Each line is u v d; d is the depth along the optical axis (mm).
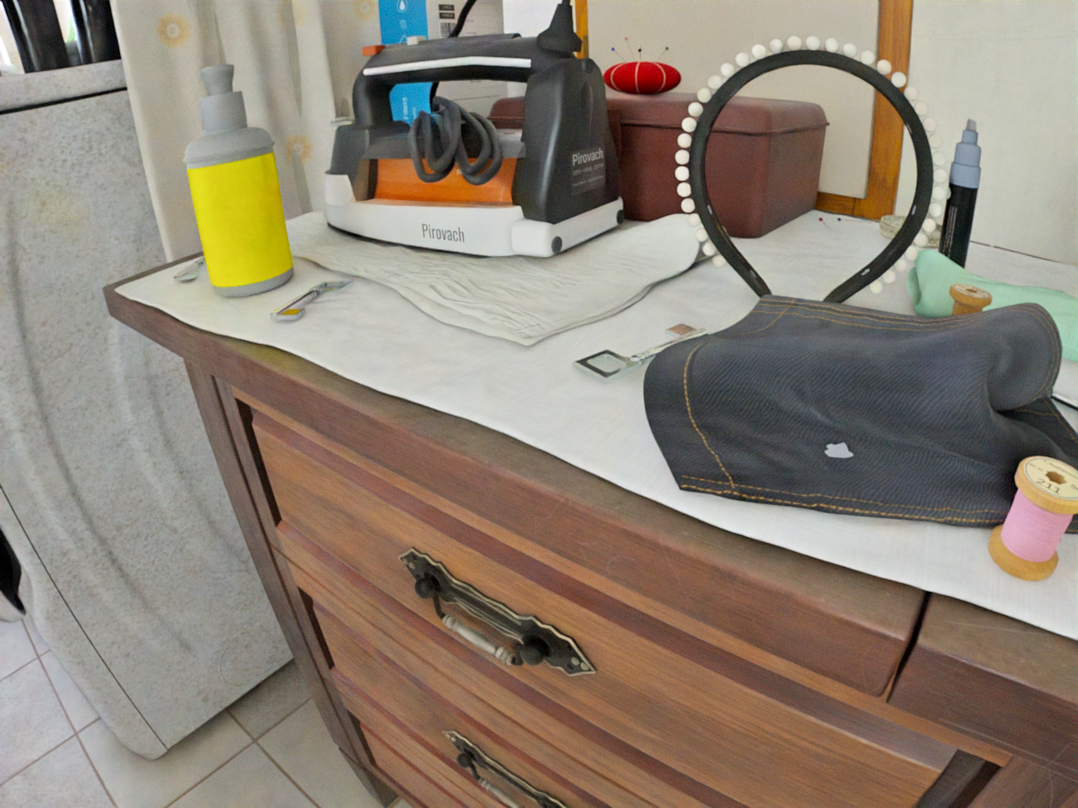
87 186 580
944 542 179
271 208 408
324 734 921
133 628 765
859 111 591
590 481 225
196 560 831
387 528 363
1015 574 160
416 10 581
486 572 315
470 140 438
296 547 483
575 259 440
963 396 171
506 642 334
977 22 496
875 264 333
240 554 891
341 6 684
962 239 403
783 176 490
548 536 232
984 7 485
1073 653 137
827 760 221
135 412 703
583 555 224
